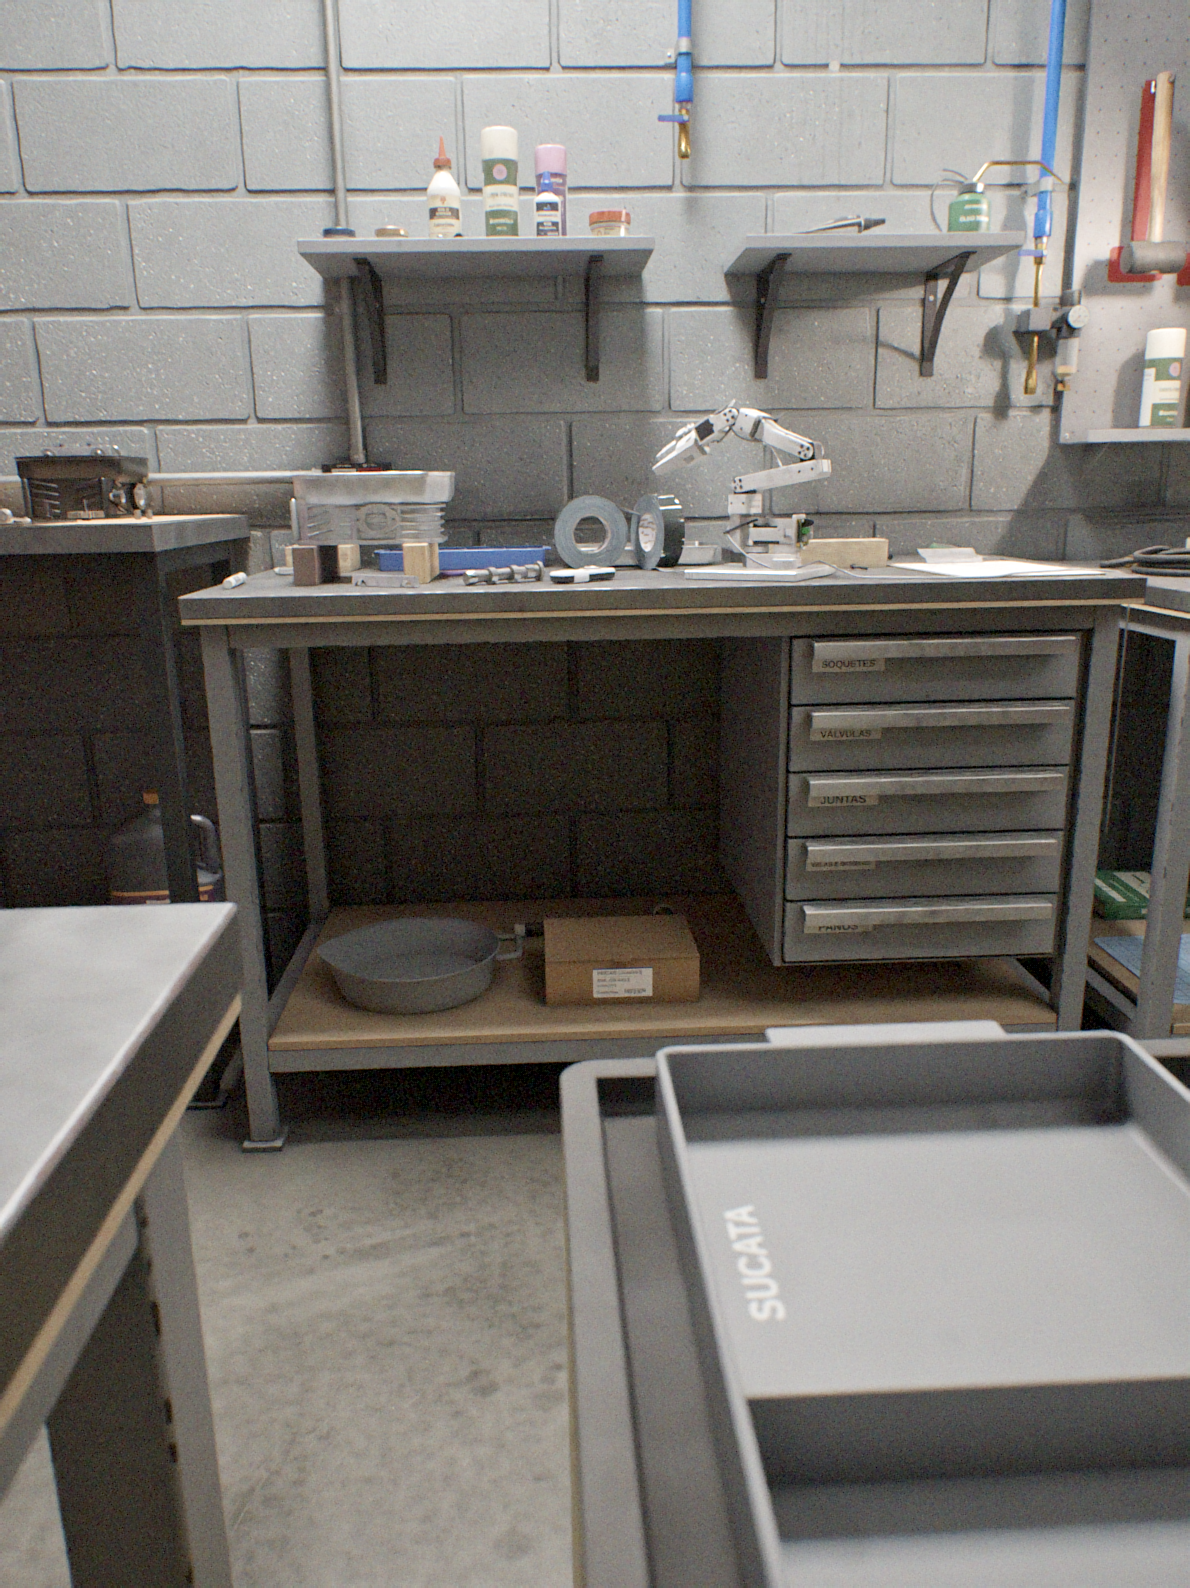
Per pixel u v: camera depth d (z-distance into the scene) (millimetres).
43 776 2433
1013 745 1823
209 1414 410
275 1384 1421
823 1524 240
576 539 2358
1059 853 1871
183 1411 381
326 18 2081
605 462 2322
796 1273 316
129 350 2233
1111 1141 376
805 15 2140
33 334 2222
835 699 1792
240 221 2187
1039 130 2205
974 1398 245
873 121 2189
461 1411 1374
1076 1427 248
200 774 2446
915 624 1764
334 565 1982
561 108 2161
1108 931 2287
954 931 1897
